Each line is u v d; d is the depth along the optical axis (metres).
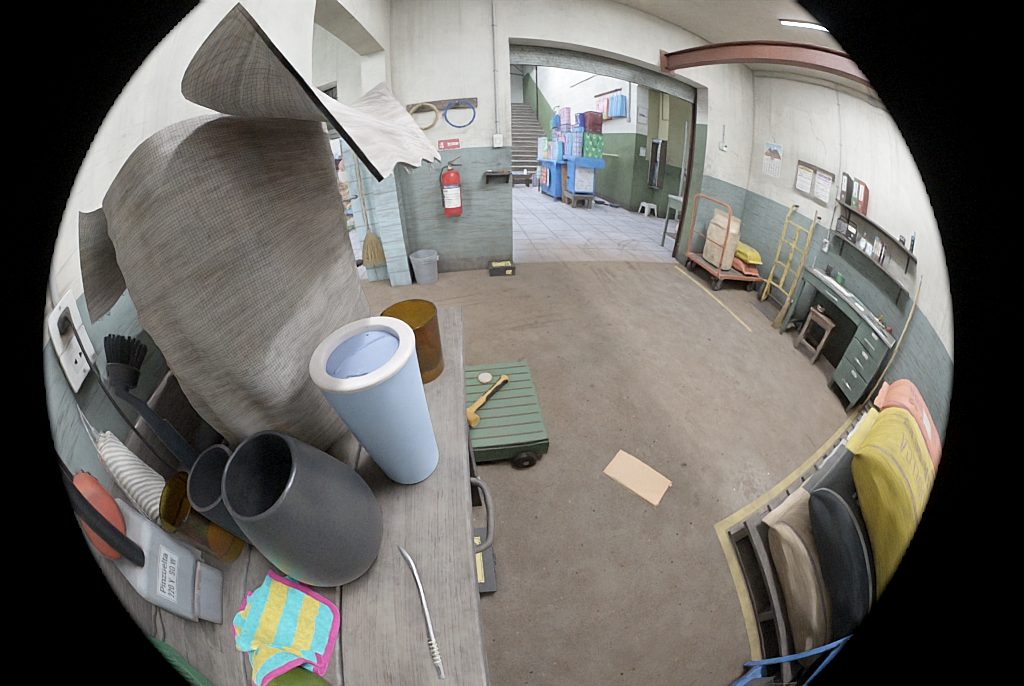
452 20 1.216
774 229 2.042
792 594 0.298
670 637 0.500
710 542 0.771
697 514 0.888
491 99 1.780
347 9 0.525
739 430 1.181
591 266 2.840
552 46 1.543
